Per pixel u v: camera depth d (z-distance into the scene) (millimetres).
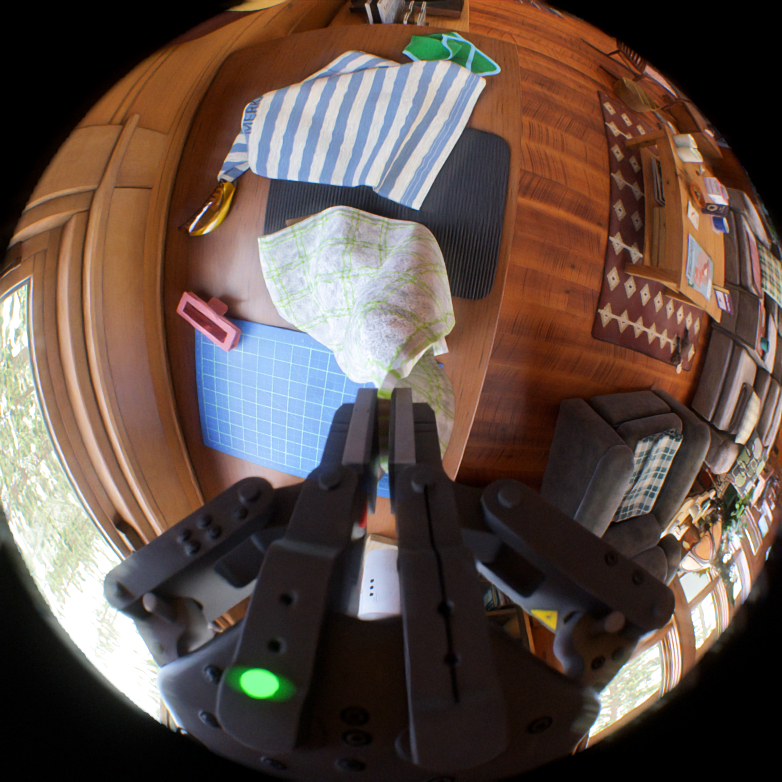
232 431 427
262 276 332
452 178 273
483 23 419
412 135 246
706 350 1168
